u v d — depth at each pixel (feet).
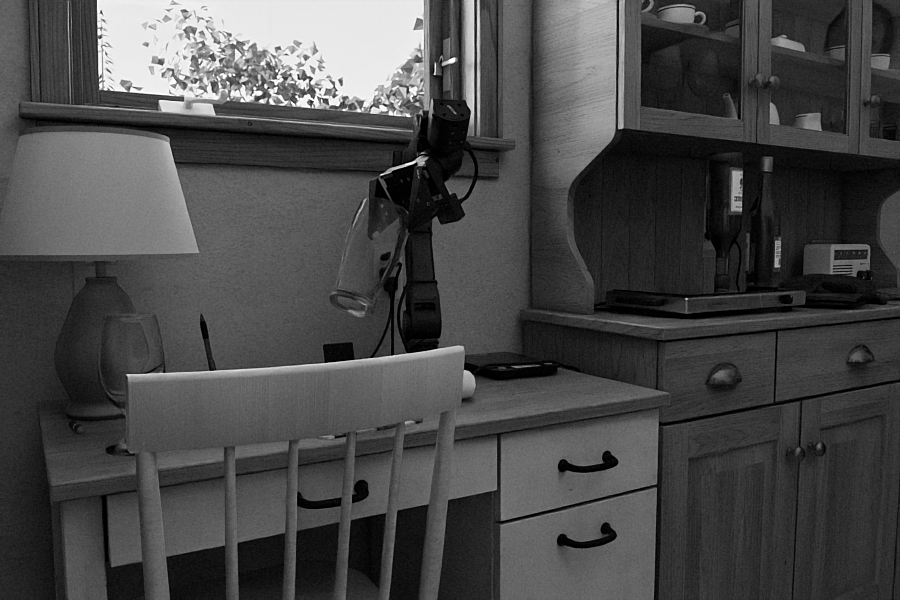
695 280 6.674
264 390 2.609
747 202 6.974
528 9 5.689
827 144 6.029
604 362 5.014
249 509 3.134
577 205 5.921
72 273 4.203
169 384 2.504
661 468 4.616
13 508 4.120
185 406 2.530
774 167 7.148
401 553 4.801
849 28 6.116
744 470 5.030
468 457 3.685
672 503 4.678
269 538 4.902
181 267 4.509
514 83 5.666
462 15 5.584
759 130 5.579
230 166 4.620
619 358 4.888
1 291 4.027
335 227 5.002
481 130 5.480
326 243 4.976
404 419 2.965
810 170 7.444
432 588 3.285
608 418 4.149
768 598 5.295
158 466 2.907
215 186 4.581
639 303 5.128
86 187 3.359
